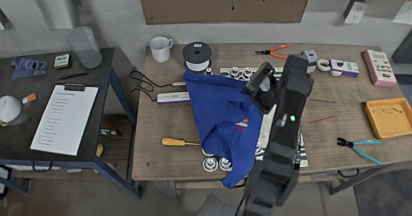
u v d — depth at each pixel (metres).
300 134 0.903
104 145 1.580
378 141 0.898
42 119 0.921
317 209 1.586
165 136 0.922
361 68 1.102
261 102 0.729
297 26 1.082
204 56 1.025
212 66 1.089
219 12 0.987
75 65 1.067
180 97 0.977
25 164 0.981
